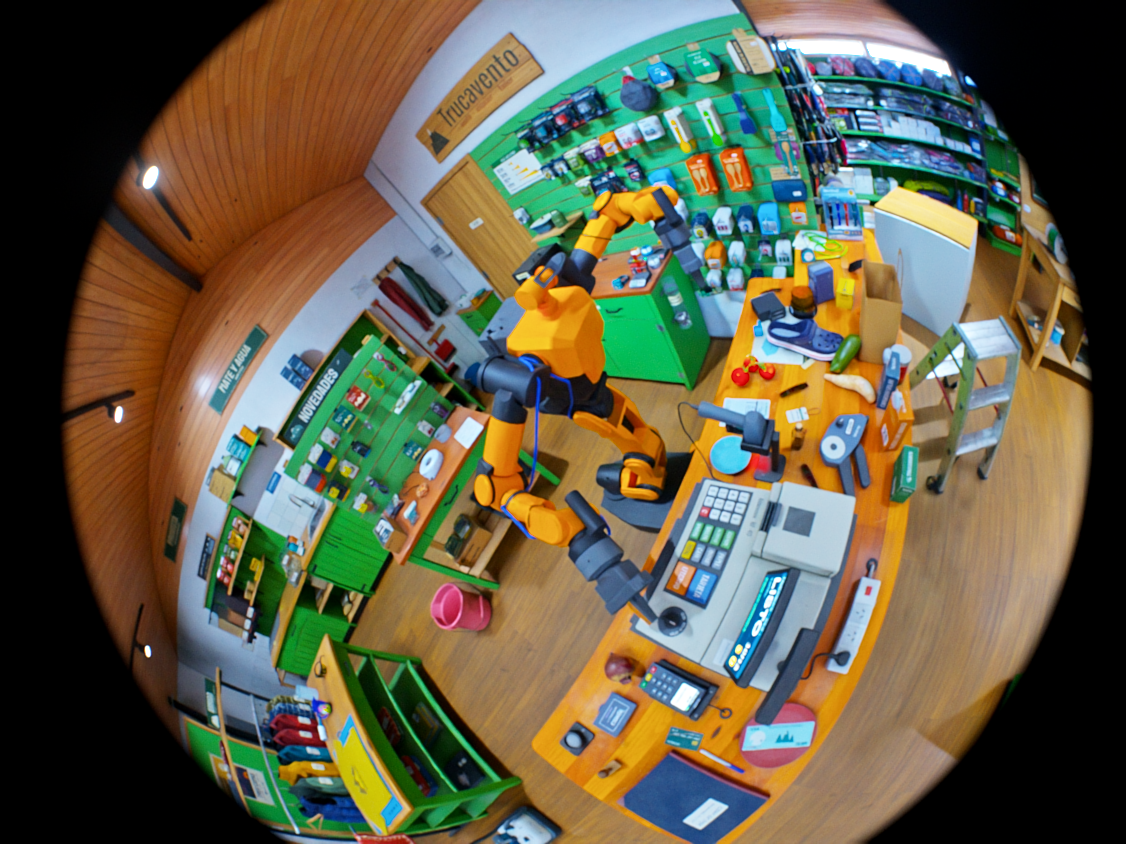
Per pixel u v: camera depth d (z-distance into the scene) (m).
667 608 0.566
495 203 2.124
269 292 1.908
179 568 1.086
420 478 1.779
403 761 0.801
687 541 0.639
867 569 0.456
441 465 1.729
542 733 0.579
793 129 0.773
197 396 1.451
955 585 0.545
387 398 1.702
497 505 0.754
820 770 0.424
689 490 0.844
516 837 0.553
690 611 0.532
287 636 1.798
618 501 1.768
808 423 0.746
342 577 2.334
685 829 0.225
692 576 0.575
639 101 0.959
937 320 1.109
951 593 0.543
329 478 1.472
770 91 0.633
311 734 0.758
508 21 0.704
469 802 0.823
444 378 3.146
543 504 0.654
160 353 0.941
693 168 1.149
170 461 1.183
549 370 0.776
